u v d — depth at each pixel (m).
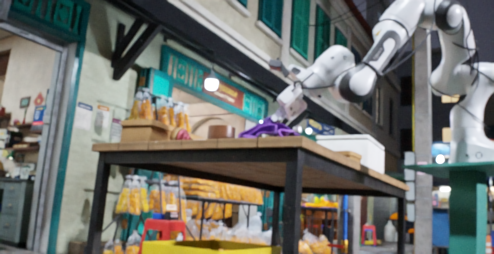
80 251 4.533
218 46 4.711
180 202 4.691
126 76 5.440
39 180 4.679
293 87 1.257
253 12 8.331
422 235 6.832
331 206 7.571
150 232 5.369
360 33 14.283
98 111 5.040
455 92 1.571
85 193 4.845
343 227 2.791
